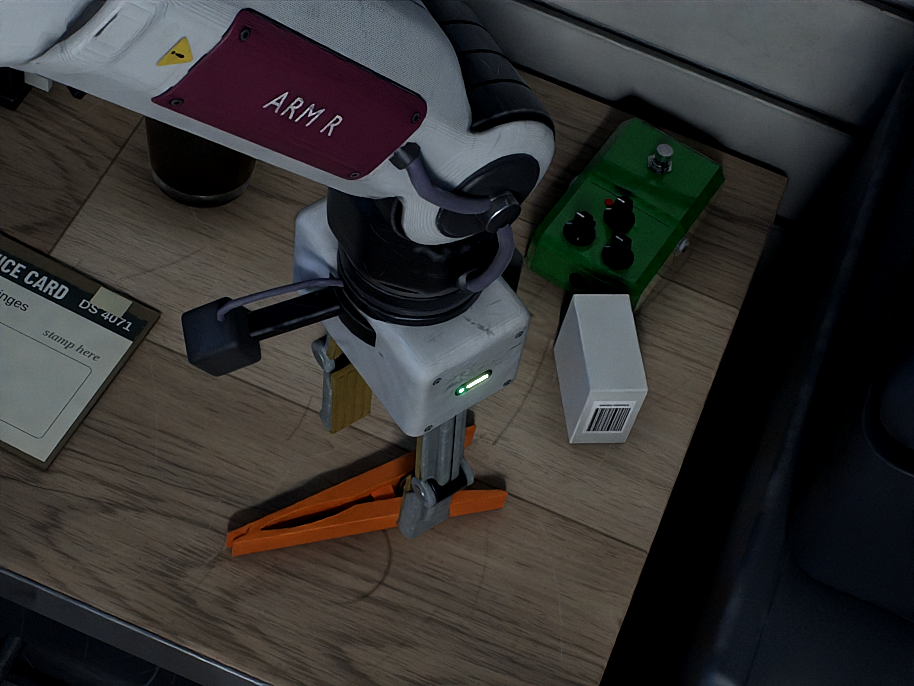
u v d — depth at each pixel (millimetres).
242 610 942
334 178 635
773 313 1291
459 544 984
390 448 1011
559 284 1085
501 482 1010
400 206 669
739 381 1360
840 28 1084
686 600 1034
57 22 471
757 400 1119
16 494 959
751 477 957
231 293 1052
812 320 983
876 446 755
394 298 747
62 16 470
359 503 983
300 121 575
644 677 1097
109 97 541
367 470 1000
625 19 1139
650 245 1076
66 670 1041
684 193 1099
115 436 987
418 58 610
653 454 1036
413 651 945
